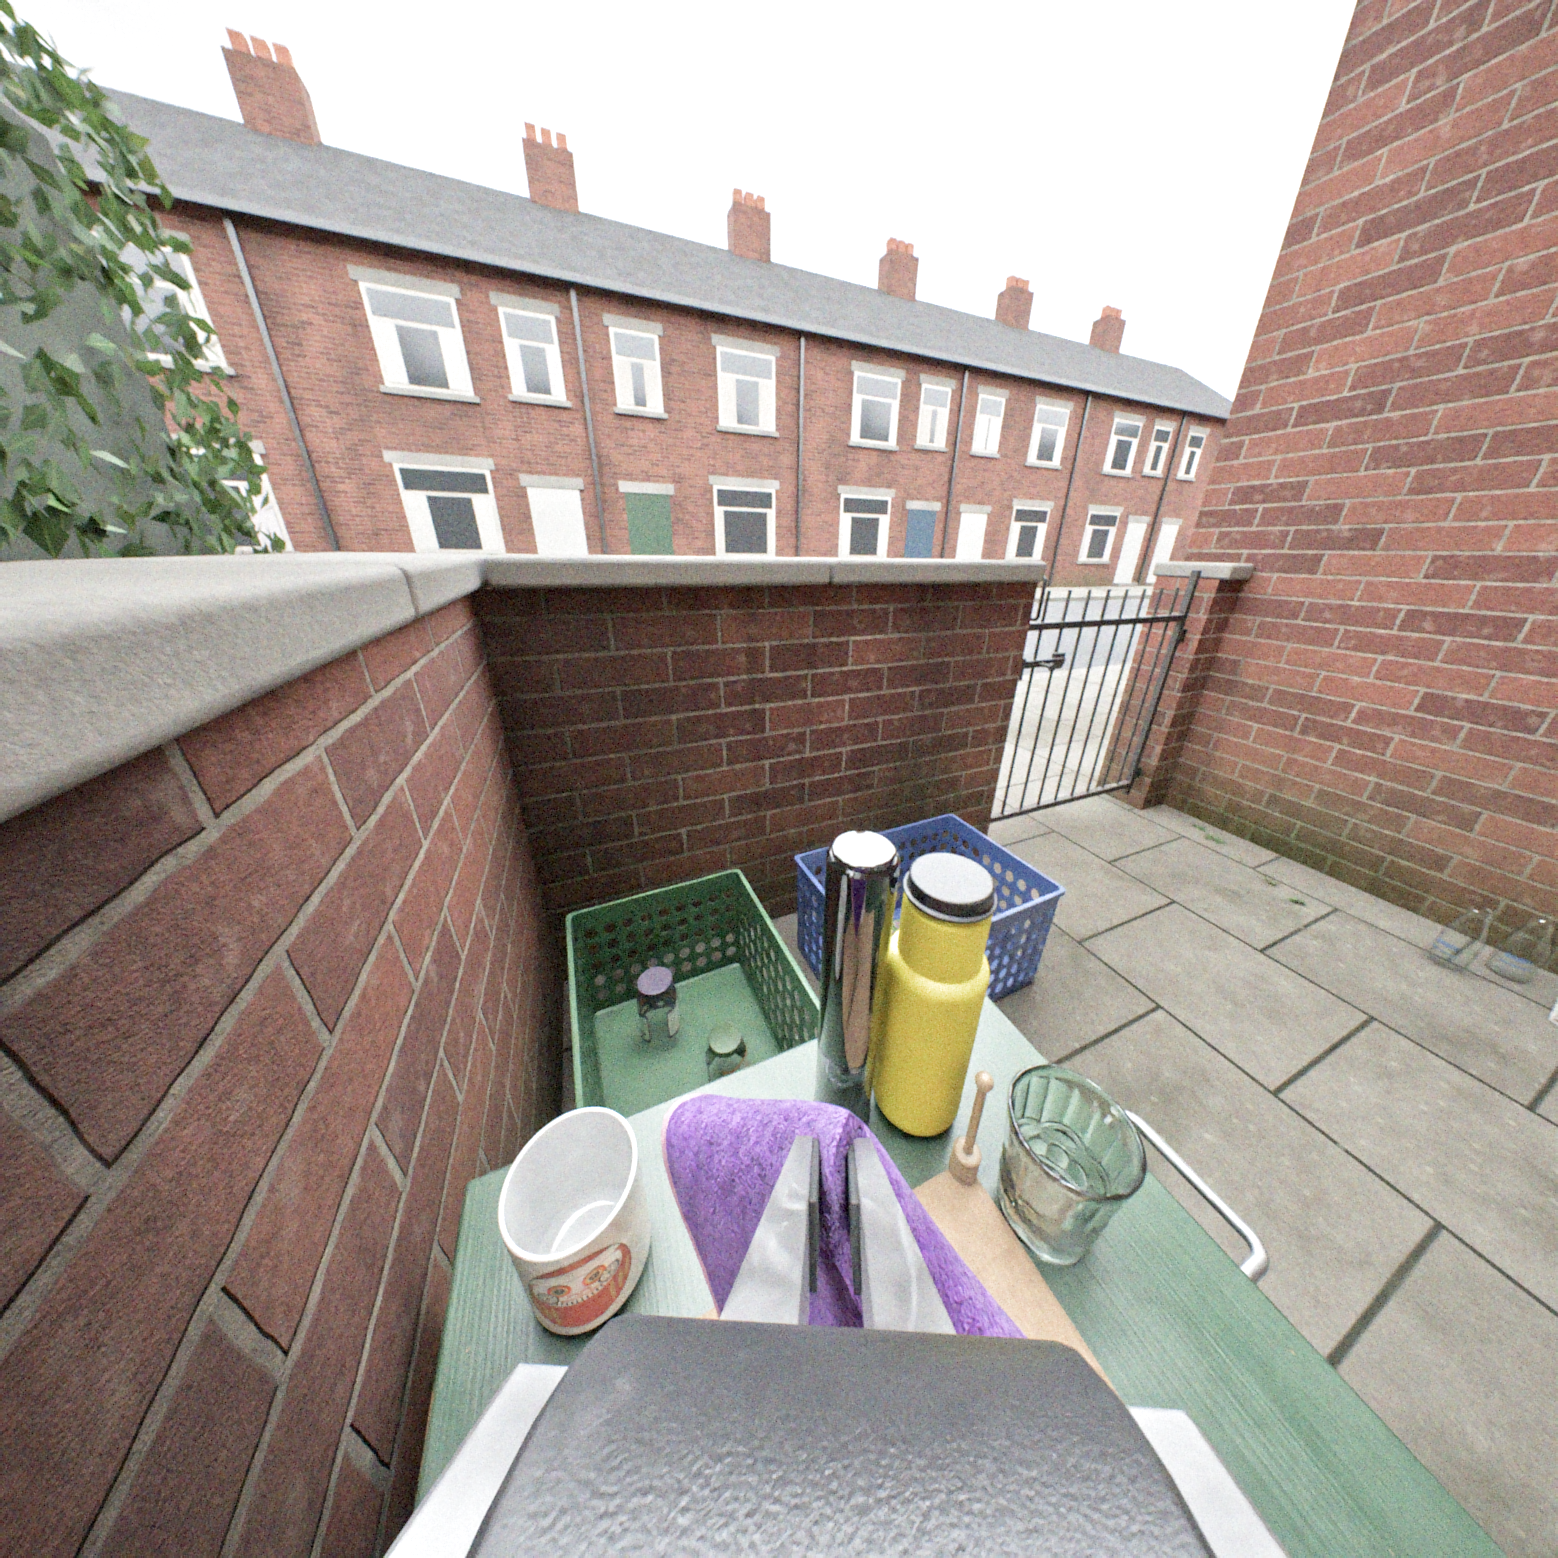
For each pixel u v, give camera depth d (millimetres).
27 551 517
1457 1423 616
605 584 912
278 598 257
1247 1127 932
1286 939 1394
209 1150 198
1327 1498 244
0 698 129
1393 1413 622
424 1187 368
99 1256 154
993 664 1422
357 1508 248
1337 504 1531
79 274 589
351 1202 281
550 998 1026
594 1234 259
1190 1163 875
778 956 970
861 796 1400
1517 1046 1098
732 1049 928
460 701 682
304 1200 245
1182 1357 286
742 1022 1116
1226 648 1848
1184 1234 338
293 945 266
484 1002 581
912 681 1323
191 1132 191
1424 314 1331
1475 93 1215
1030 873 1200
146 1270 167
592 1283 269
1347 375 1474
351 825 344
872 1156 134
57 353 583
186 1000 198
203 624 203
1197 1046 1084
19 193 567
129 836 185
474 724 741
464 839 602
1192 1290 312
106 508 615
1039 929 1141
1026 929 1110
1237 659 1822
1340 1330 689
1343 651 1565
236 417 794
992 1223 339
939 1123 376
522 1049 726
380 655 438
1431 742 1426
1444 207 1279
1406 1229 794
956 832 1421
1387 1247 773
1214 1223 797
